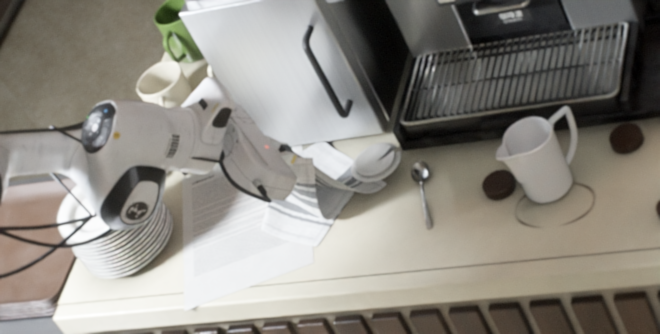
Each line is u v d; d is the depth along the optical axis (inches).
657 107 88.68
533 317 88.26
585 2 92.60
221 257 96.52
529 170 86.90
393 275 89.60
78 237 96.71
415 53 98.61
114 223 86.19
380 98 97.31
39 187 112.86
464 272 87.55
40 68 189.19
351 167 97.41
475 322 89.73
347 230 93.71
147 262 97.91
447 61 98.19
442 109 93.82
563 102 90.09
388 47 99.30
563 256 85.45
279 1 91.55
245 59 95.57
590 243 85.31
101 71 183.43
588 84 90.23
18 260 108.84
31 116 182.79
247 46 94.75
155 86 109.82
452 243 89.48
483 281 86.64
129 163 84.74
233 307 93.64
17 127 182.38
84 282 100.15
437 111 93.96
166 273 97.58
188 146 85.87
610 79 89.78
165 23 112.40
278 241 95.44
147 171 85.18
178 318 95.73
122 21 189.11
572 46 93.05
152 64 180.21
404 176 94.98
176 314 95.48
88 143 84.37
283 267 93.68
